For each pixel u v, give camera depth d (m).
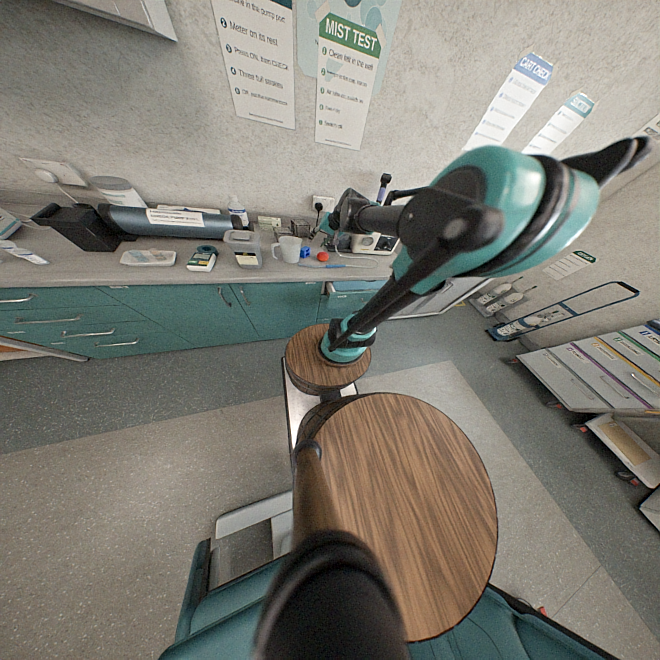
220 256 0.740
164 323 0.871
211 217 0.703
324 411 0.437
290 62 0.551
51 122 0.557
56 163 0.617
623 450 1.308
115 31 0.457
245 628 0.309
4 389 0.973
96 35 0.456
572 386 1.390
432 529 0.273
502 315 2.210
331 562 0.067
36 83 0.496
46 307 0.632
